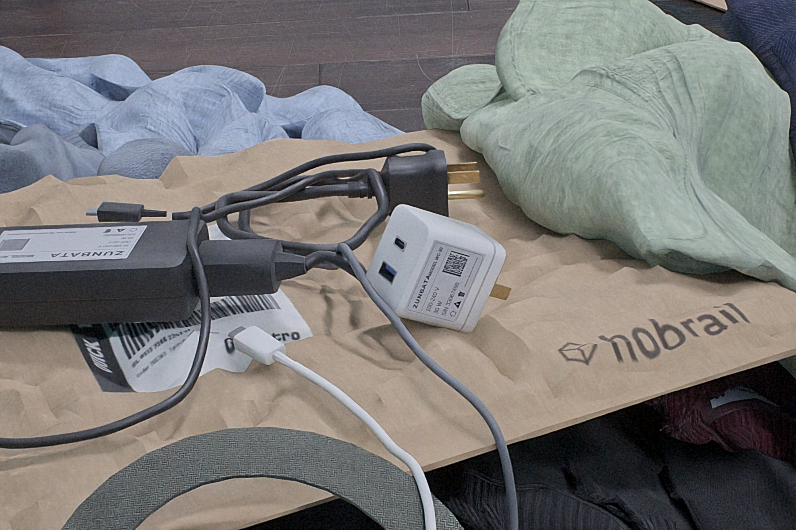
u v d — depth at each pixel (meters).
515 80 1.079
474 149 1.086
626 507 0.900
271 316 0.890
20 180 1.268
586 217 0.941
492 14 2.105
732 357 0.849
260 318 0.888
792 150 1.072
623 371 0.842
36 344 0.883
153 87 1.767
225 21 2.126
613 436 1.036
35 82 1.800
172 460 0.759
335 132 1.655
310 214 1.010
